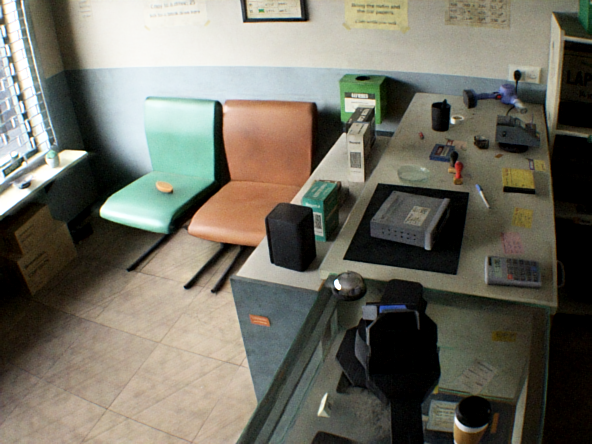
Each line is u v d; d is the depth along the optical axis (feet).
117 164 11.297
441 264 4.294
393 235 4.604
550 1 6.407
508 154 5.935
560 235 7.236
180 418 6.789
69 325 8.563
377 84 7.683
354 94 7.919
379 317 2.277
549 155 6.290
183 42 9.019
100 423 6.721
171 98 9.343
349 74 8.173
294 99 8.841
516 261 4.146
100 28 9.499
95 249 10.568
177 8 8.674
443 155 5.917
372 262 4.409
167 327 8.409
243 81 9.014
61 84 10.423
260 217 8.019
